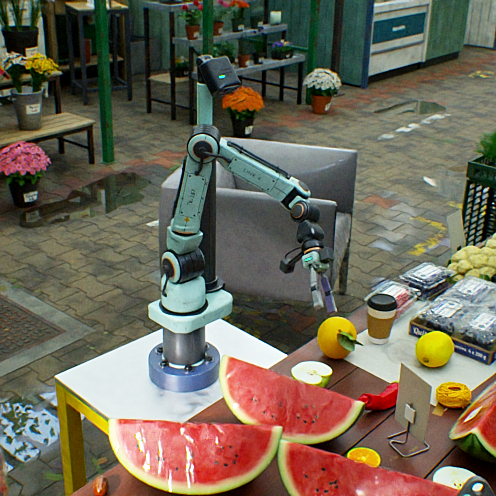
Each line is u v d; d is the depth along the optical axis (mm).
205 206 1786
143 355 1947
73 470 1944
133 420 1332
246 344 2005
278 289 3095
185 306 1755
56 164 5442
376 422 1524
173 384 1801
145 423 1331
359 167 5533
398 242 4371
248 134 6103
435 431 1503
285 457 1284
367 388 1627
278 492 1342
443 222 4651
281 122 6541
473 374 1683
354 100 7280
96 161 5516
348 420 1392
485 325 1759
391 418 1537
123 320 3522
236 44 7515
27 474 2594
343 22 7629
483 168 3483
